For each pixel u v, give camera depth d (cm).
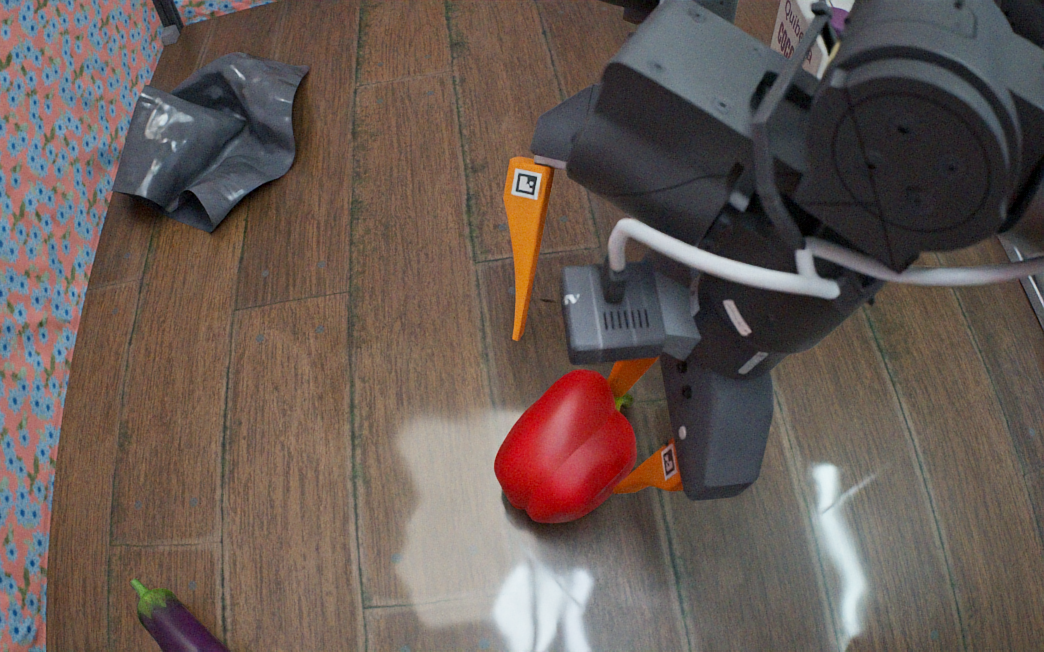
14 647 35.3
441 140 61.6
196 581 42.2
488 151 60.5
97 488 45.8
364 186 59.3
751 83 19.8
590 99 35.1
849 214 17.2
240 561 42.9
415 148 61.3
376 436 47.4
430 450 46.7
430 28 71.1
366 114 64.2
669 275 32.0
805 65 40.6
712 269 19.8
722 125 19.0
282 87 59.4
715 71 19.7
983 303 49.9
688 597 40.5
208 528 44.2
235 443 47.5
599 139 21.8
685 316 27.3
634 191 22.5
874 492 42.8
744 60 20.2
